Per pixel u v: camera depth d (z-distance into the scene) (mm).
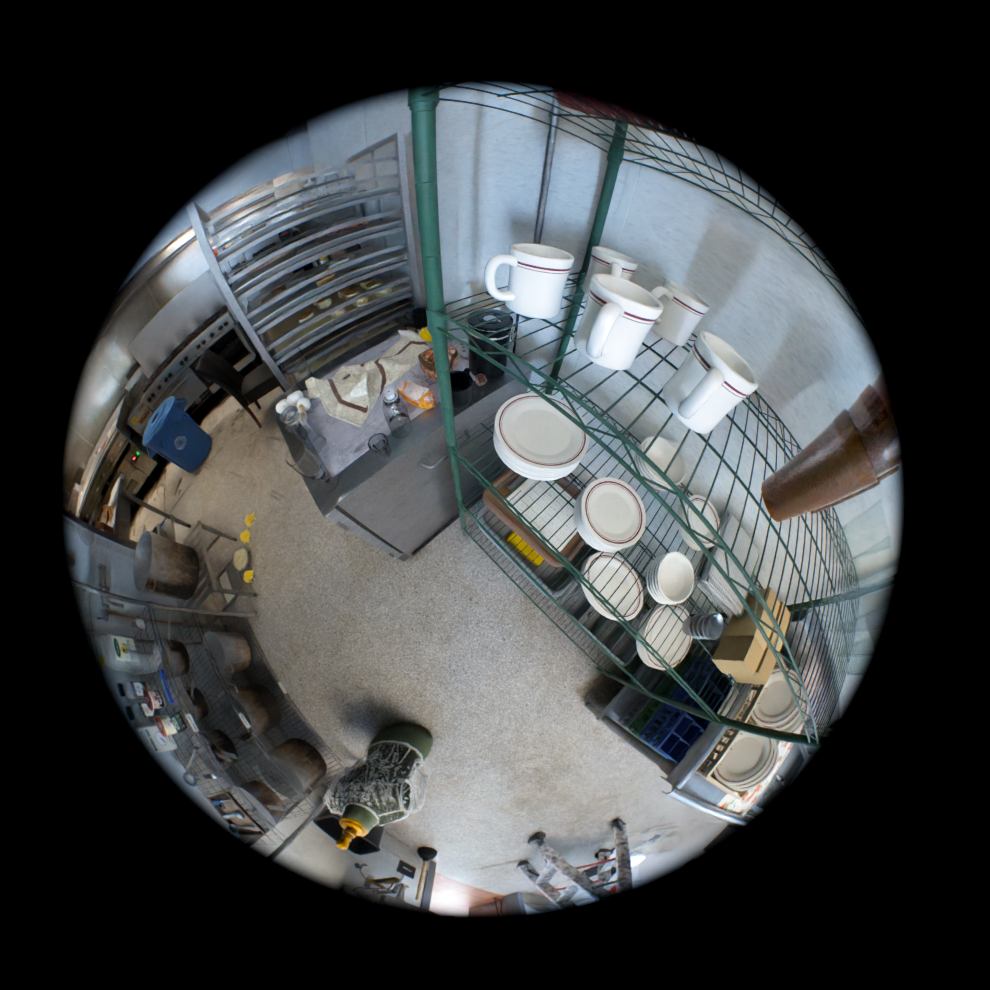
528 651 1264
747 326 249
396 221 528
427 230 185
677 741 557
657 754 477
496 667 1225
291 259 424
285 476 1633
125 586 421
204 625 929
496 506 933
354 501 620
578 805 788
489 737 1048
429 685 1169
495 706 1131
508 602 1373
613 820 670
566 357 703
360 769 583
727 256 180
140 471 1271
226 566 1321
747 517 487
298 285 513
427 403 660
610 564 850
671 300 251
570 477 1069
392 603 1343
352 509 637
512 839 659
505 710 1122
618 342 220
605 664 1223
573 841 604
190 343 1243
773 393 279
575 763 954
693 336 368
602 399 710
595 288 189
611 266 263
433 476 853
